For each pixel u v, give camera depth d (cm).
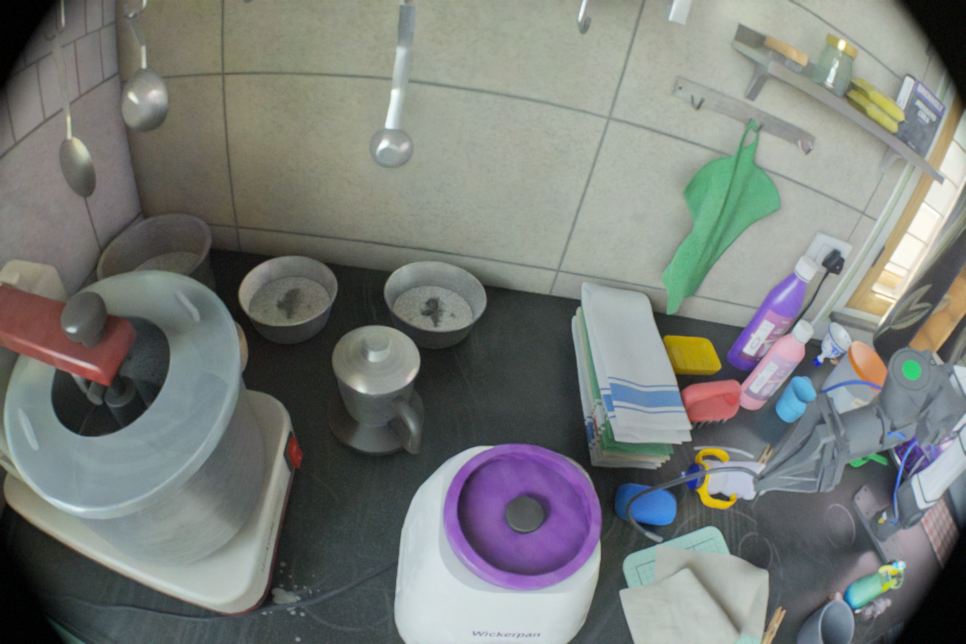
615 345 70.0
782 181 69.0
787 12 48.0
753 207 72.5
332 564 48.5
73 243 55.1
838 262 75.3
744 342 80.7
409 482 58.5
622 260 83.2
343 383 52.4
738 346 82.2
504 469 41.2
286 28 54.9
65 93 33.5
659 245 80.5
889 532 54.1
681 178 70.9
